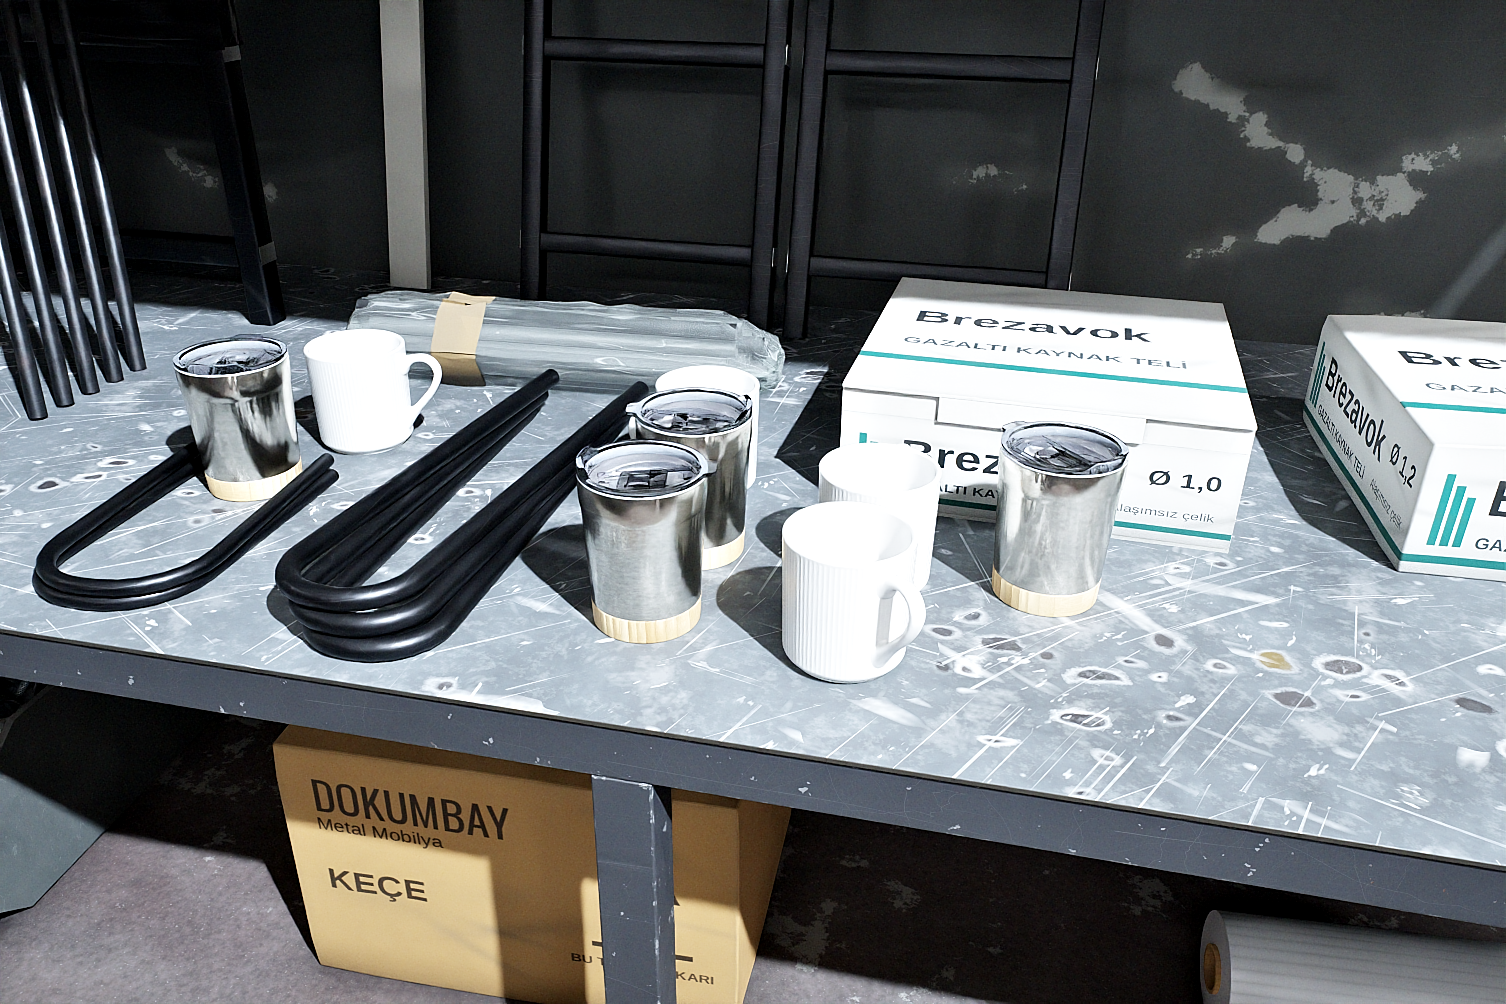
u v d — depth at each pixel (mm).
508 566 857
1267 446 1070
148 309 1393
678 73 1404
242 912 1159
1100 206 1361
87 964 1102
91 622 794
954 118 1355
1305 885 641
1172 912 1170
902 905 1174
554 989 1052
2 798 1105
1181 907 1176
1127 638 788
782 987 1084
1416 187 1278
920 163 1386
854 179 1411
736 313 1402
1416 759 679
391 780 972
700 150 1439
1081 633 793
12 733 1103
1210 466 867
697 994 1017
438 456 927
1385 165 1275
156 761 1325
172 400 1144
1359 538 916
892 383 912
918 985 1088
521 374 1162
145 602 807
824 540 771
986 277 1248
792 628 736
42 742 1149
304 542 796
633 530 732
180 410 1122
